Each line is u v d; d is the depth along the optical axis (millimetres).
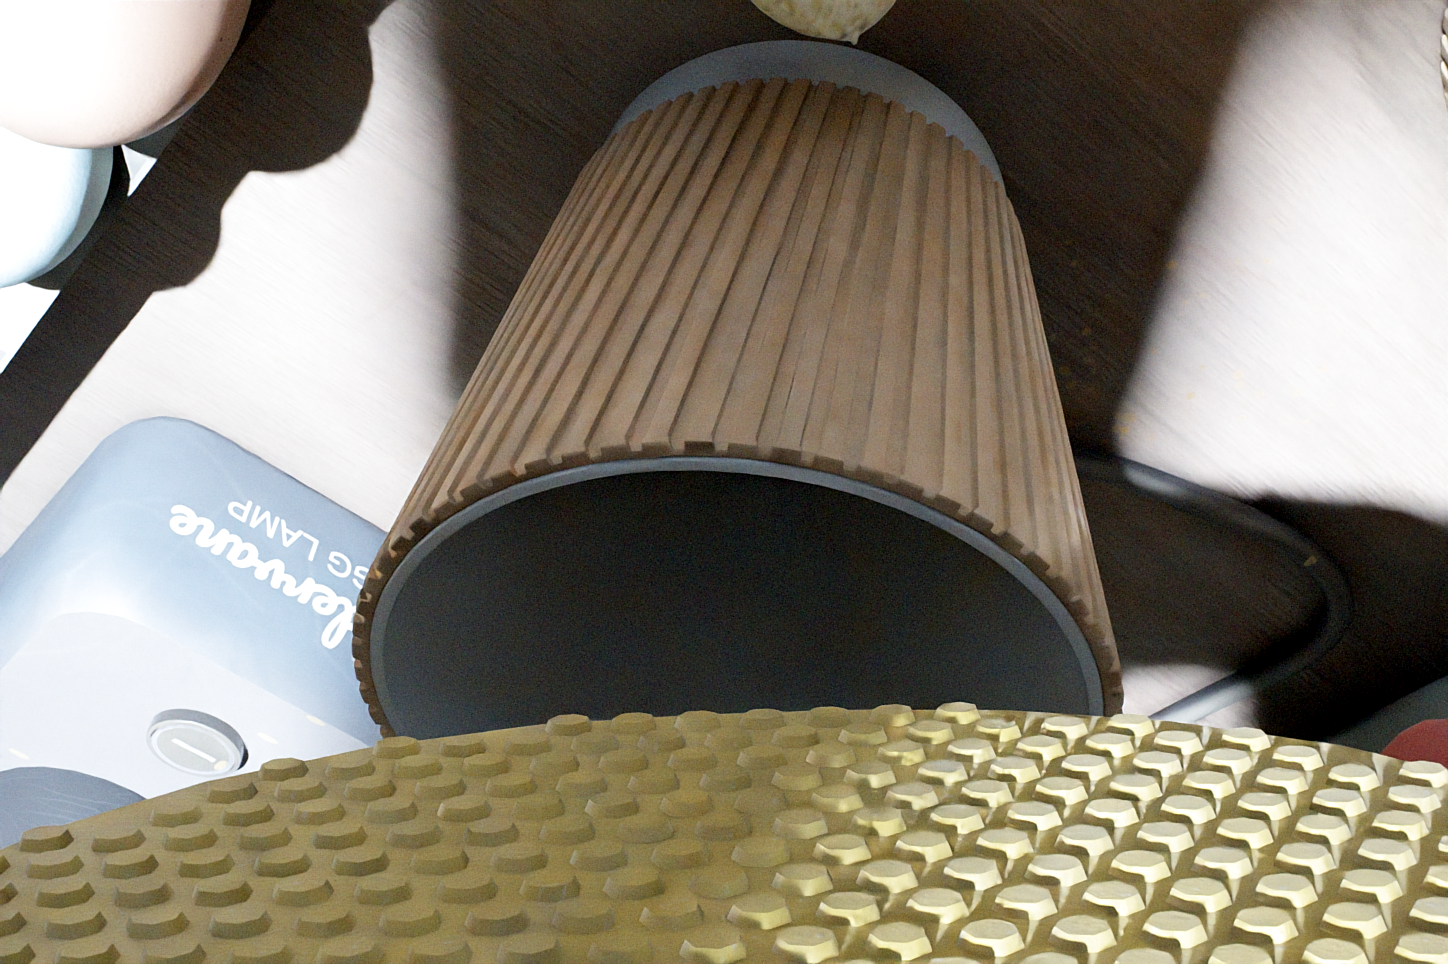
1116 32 296
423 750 119
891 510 326
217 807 109
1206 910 88
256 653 364
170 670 363
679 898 91
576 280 257
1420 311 332
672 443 218
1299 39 294
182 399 379
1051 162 316
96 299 361
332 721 372
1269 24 292
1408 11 288
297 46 313
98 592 352
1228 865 92
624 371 232
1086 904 89
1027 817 101
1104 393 354
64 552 360
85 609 352
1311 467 363
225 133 328
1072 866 93
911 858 97
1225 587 391
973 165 293
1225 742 114
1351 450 358
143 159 300
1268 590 390
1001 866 95
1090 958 83
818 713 122
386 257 346
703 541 326
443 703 275
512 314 270
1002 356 254
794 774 110
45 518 393
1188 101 305
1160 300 336
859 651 311
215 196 339
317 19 309
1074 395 355
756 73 295
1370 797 103
